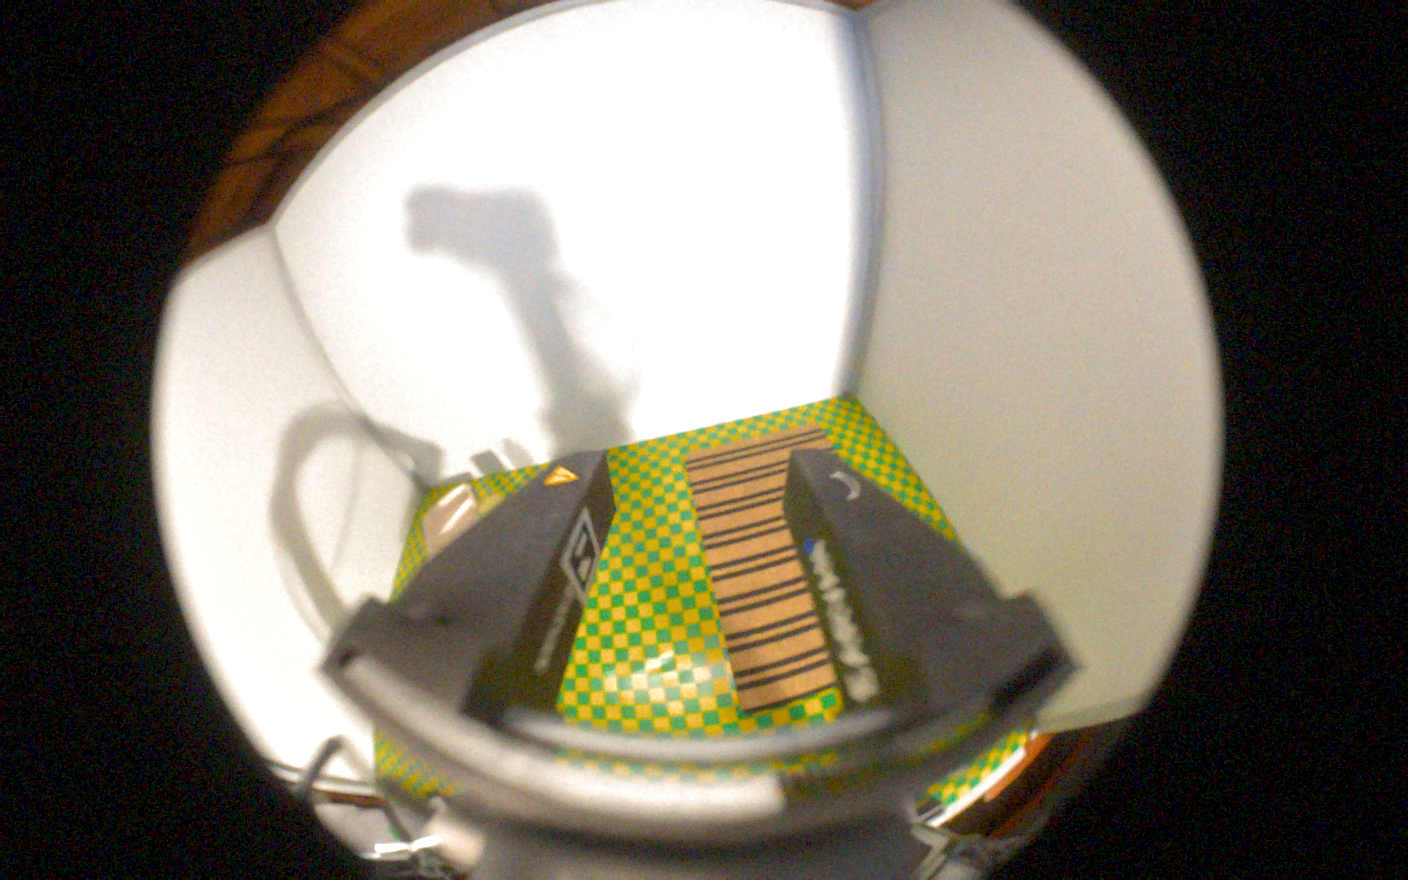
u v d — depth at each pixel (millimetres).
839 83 263
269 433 211
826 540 64
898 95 222
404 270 369
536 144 307
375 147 176
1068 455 185
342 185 184
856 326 646
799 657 366
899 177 349
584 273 483
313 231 200
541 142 307
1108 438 114
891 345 573
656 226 450
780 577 473
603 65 230
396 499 621
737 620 431
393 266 354
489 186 332
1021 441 276
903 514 62
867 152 364
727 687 354
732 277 535
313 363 352
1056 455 208
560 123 292
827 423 725
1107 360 104
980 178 195
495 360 554
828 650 53
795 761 242
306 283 259
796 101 301
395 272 363
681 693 355
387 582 488
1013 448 294
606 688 366
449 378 551
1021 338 244
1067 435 186
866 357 683
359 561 418
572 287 496
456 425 636
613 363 619
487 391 597
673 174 391
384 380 498
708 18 176
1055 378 197
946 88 133
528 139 297
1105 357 106
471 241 387
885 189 400
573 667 394
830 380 748
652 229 453
